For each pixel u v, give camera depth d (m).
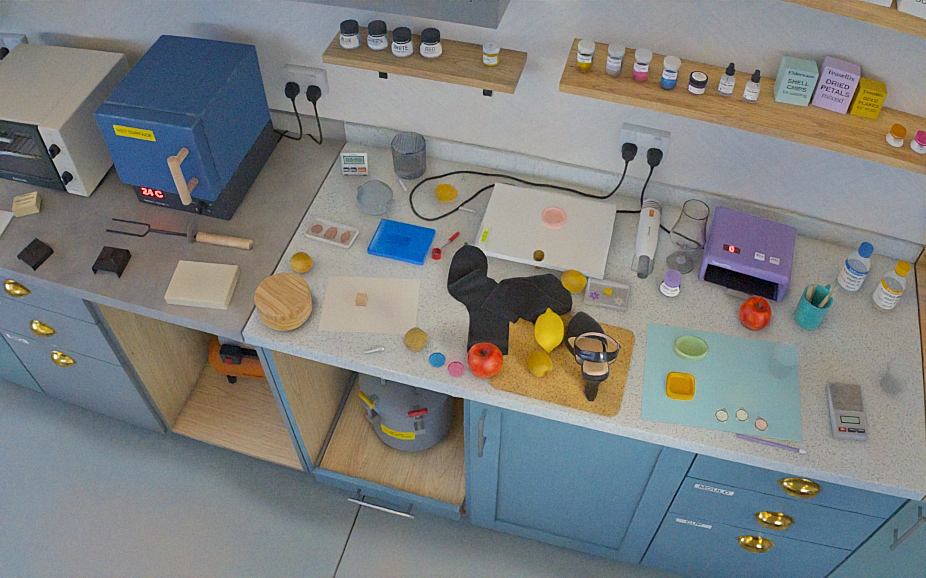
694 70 1.617
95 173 1.950
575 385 1.648
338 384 2.420
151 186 1.820
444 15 1.181
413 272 1.824
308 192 1.974
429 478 2.336
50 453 2.503
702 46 1.605
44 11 1.987
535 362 1.632
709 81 1.596
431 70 1.694
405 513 2.262
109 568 2.277
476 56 1.726
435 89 1.892
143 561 2.298
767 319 1.701
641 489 1.869
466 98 1.889
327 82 1.957
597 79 1.588
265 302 1.681
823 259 1.868
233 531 2.371
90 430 2.562
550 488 1.991
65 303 1.931
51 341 2.151
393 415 2.163
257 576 2.288
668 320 1.753
